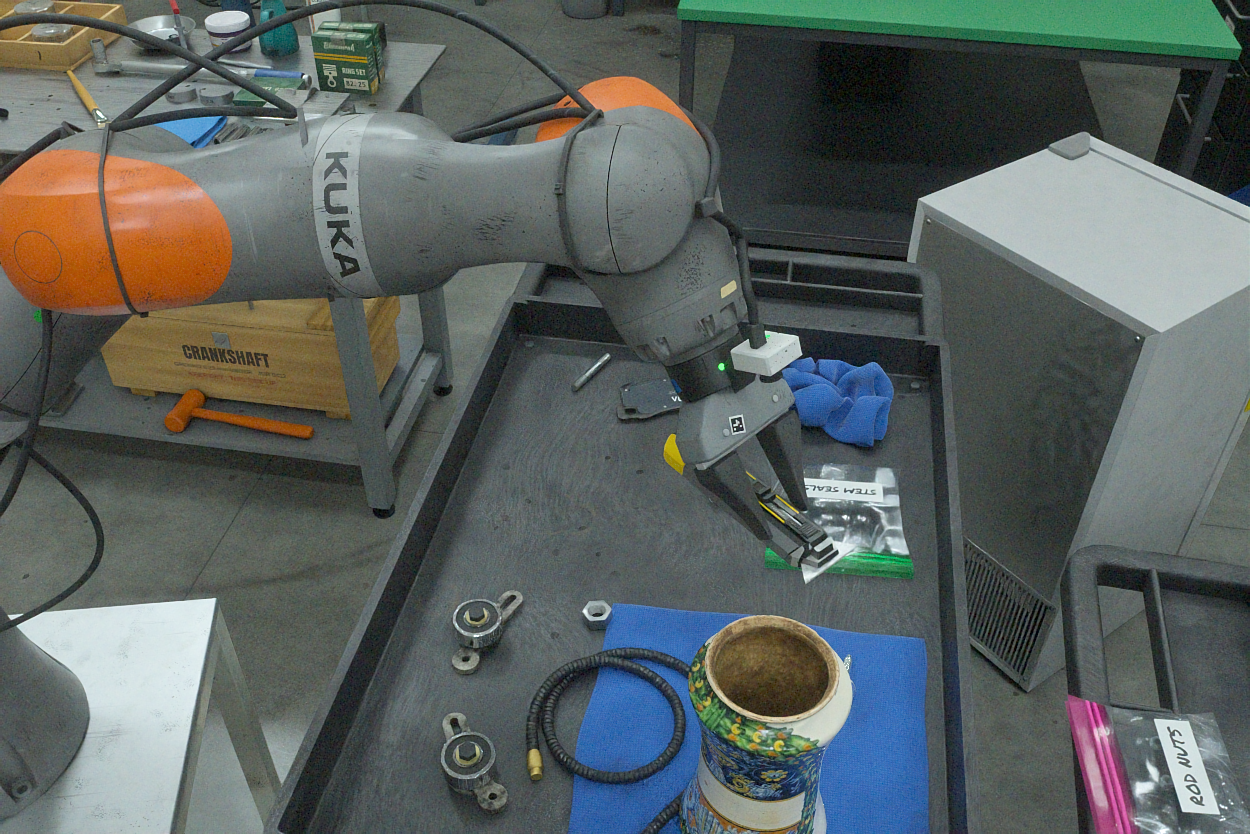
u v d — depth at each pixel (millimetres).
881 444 1561
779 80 3852
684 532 1431
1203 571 1292
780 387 873
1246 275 1747
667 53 4622
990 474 2032
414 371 2971
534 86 4368
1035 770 2052
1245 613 1282
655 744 1189
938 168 3361
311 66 2305
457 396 2890
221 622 1417
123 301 799
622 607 1333
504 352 1685
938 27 2653
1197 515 2197
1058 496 1914
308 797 1110
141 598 2367
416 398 2659
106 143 806
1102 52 2630
